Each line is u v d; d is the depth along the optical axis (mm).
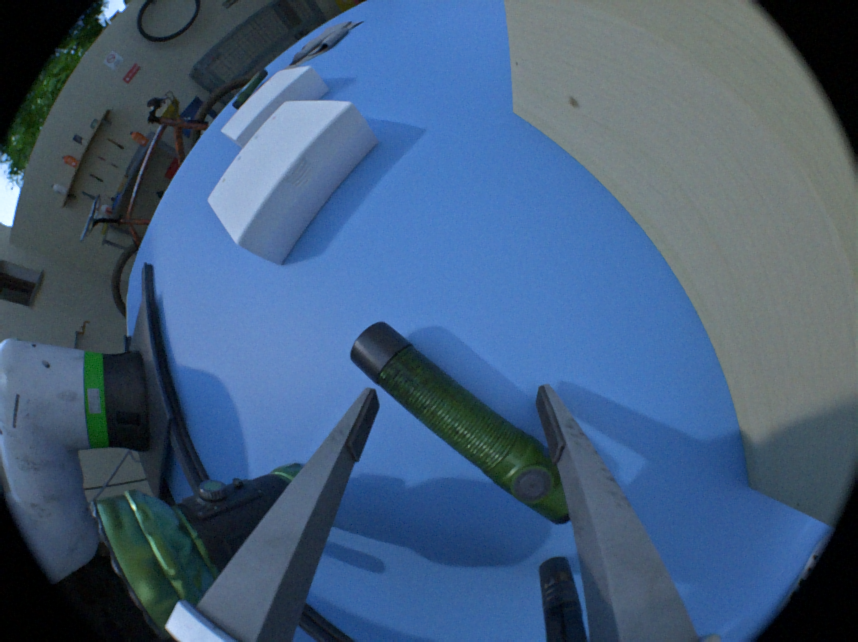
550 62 73
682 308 89
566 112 94
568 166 118
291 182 129
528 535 93
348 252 147
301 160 124
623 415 92
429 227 135
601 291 105
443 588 96
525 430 105
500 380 112
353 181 158
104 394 127
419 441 118
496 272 121
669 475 76
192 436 177
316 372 140
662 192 73
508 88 139
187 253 232
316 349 142
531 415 106
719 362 76
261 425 148
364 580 109
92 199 795
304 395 140
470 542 100
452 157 139
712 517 55
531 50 75
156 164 1318
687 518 63
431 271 130
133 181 1179
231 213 133
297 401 141
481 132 137
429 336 125
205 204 241
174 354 207
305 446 135
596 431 95
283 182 125
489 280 121
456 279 126
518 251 119
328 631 96
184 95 1078
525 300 115
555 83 83
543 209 119
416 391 92
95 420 105
